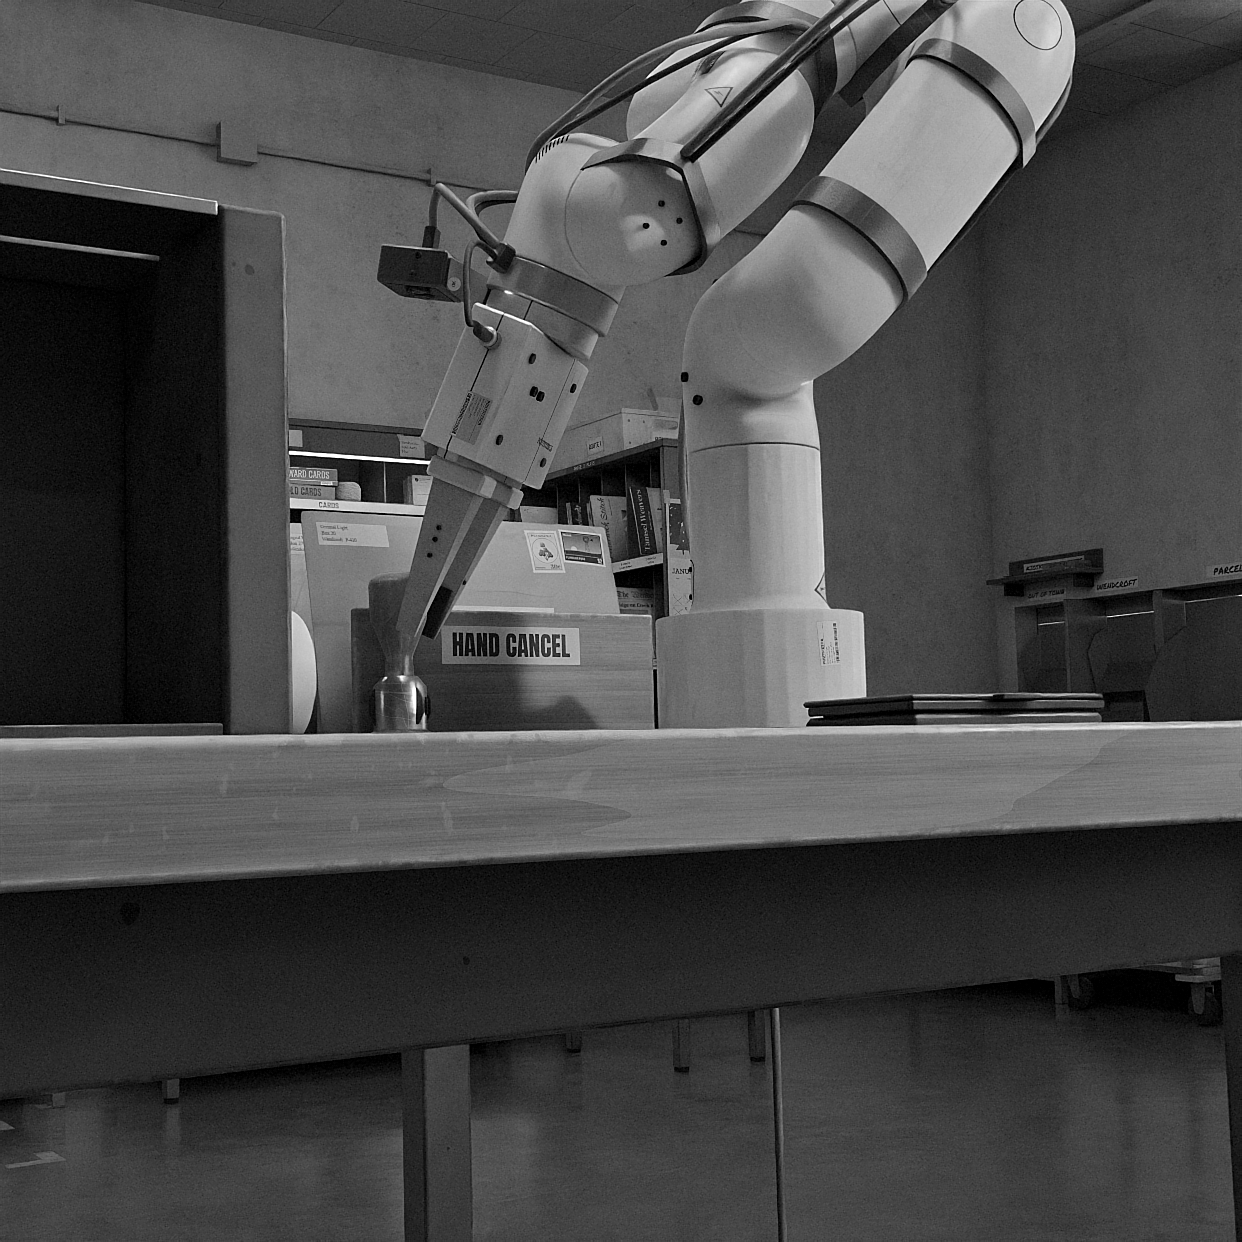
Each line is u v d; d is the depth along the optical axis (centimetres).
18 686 66.0
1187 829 77.1
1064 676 665.1
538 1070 480.4
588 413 596.1
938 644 668.8
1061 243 660.0
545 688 116.7
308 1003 55.7
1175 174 616.0
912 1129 389.9
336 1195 343.8
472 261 577.6
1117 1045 495.5
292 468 519.7
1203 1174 341.4
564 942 60.6
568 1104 430.2
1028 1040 508.3
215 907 54.4
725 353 103.6
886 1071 463.7
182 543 63.0
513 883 59.8
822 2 108.5
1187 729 70.3
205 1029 53.9
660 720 106.8
